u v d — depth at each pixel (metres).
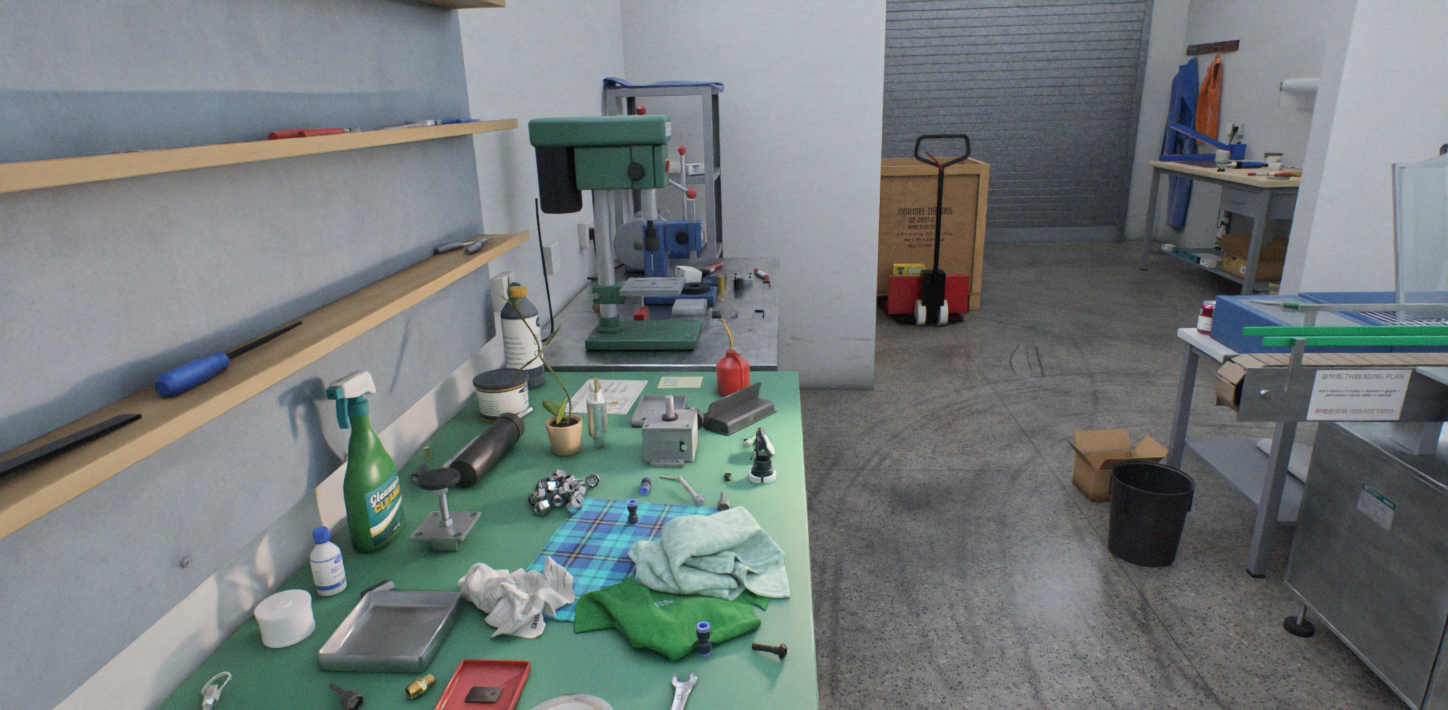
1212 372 4.241
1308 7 5.568
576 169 2.052
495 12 2.050
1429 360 1.808
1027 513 2.890
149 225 0.869
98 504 0.802
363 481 1.178
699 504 1.311
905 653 2.189
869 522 2.860
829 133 3.756
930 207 5.390
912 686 2.067
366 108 1.324
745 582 1.071
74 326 0.776
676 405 1.746
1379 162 3.623
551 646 0.990
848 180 3.816
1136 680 2.065
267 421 1.066
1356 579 1.954
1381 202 3.675
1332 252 3.758
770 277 2.960
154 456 0.874
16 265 0.717
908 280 5.281
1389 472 1.846
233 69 1.003
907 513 2.914
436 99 1.593
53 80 0.755
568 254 2.742
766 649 0.962
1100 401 3.895
